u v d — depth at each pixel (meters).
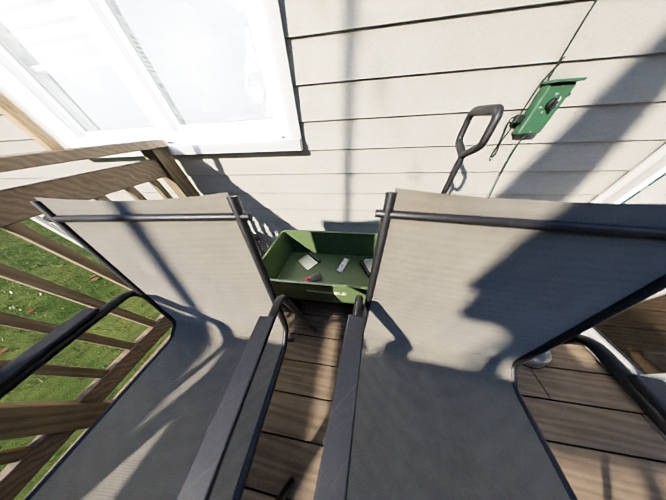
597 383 0.722
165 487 0.327
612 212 0.213
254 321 0.549
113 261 0.413
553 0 0.431
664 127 0.578
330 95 0.635
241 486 0.319
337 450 0.214
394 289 0.393
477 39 0.495
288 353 0.874
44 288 0.537
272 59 0.563
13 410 0.488
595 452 0.579
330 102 0.650
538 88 0.551
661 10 0.424
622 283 0.259
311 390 0.750
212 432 0.232
